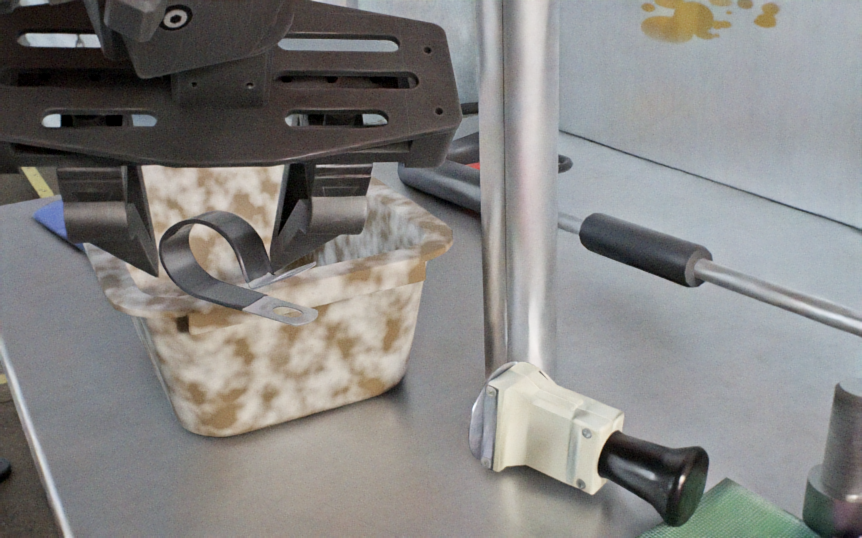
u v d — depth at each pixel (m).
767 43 0.754
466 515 0.427
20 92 0.275
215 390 0.473
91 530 0.430
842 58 0.698
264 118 0.287
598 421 0.422
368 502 0.440
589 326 0.594
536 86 0.457
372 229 0.573
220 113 0.285
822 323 0.525
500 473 0.455
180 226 0.368
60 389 0.552
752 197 0.799
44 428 0.513
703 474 0.409
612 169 0.889
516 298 0.499
